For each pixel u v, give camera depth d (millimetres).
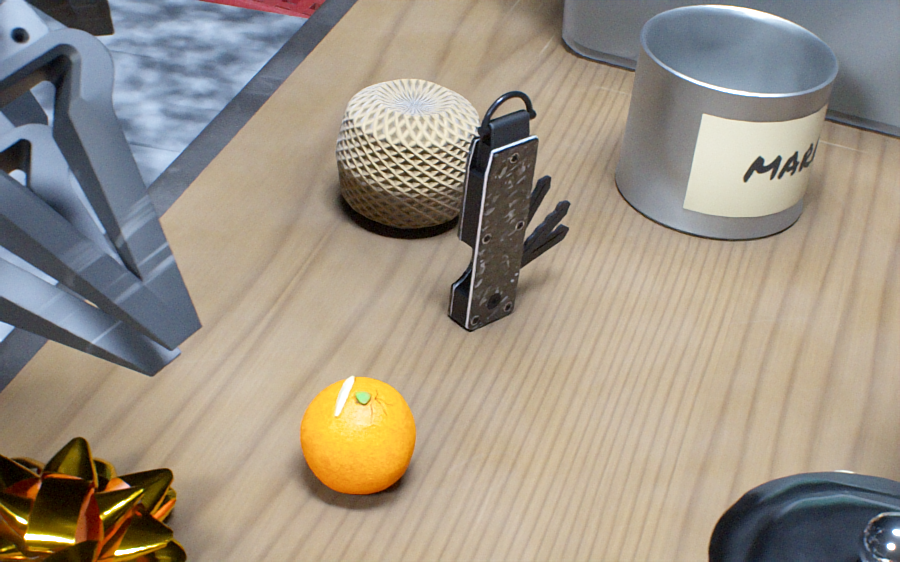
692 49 862
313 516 628
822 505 423
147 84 1071
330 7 991
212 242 773
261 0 2670
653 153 814
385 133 764
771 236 829
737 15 853
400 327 733
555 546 629
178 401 676
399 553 617
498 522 636
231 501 631
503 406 695
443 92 791
